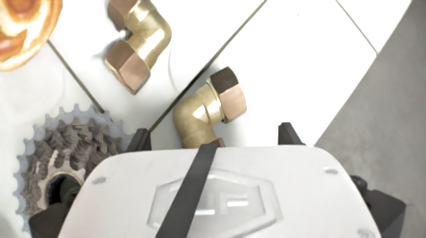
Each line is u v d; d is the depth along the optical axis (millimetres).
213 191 113
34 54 247
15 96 254
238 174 121
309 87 286
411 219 1193
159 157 136
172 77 272
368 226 92
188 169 125
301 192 108
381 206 138
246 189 113
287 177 117
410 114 1227
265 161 129
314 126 284
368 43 298
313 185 112
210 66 277
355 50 295
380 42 300
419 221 1198
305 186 112
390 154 1201
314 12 293
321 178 117
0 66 239
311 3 294
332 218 95
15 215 246
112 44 269
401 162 1205
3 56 224
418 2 1283
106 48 268
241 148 141
